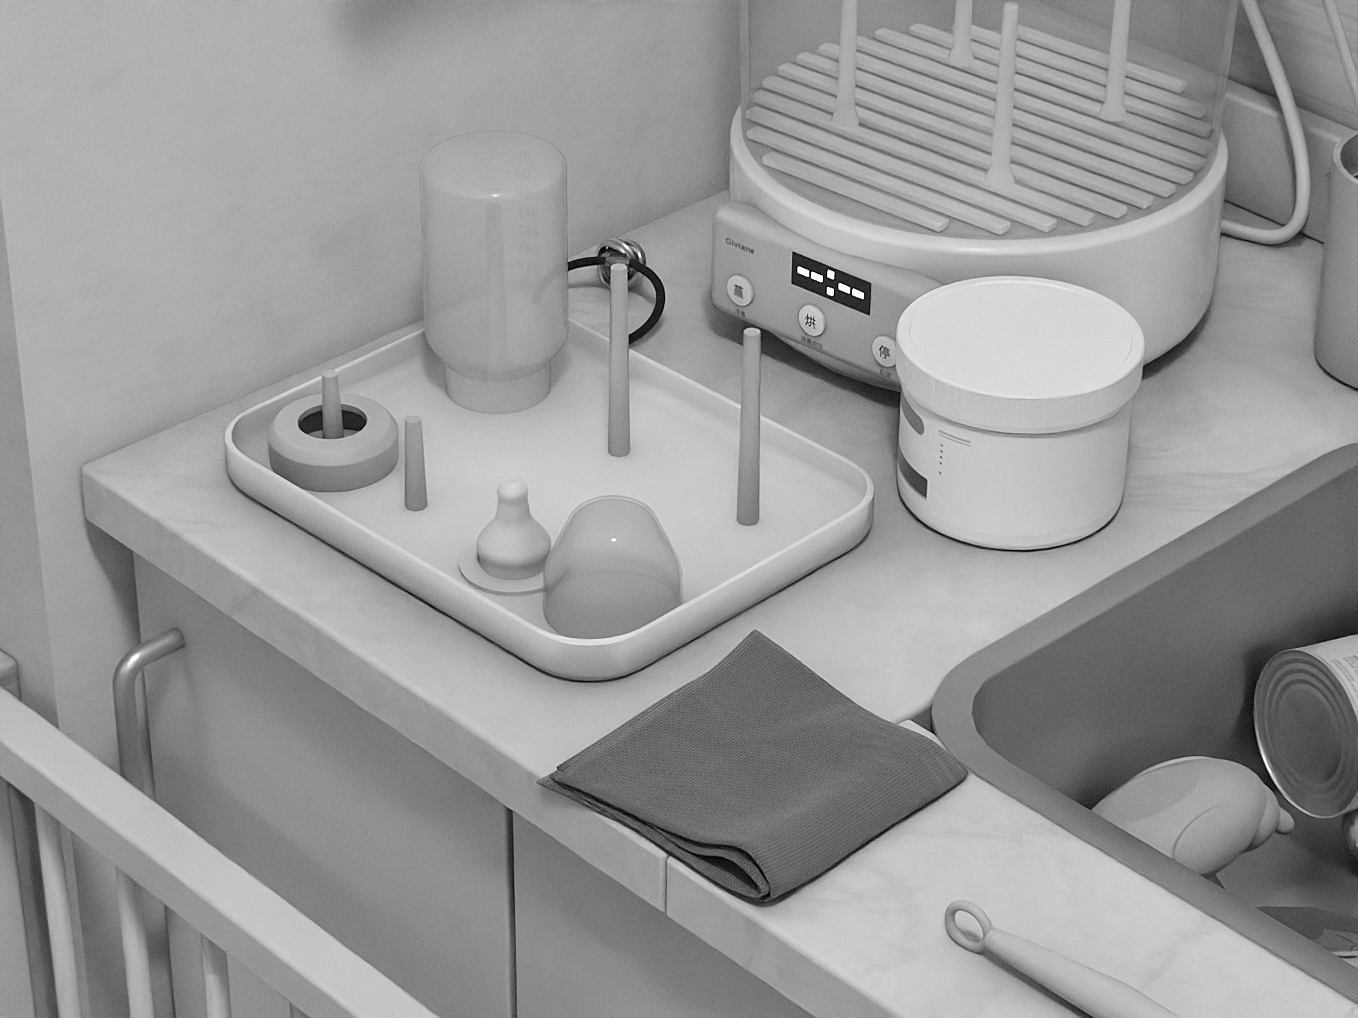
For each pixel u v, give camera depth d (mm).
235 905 1456
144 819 1506
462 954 1484
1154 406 1588
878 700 1389
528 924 1434
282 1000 1628
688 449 1541
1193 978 1244
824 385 1602
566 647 1385
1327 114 1713
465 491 1509
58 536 1556
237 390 1597
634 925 1373
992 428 1445
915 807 1322
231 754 1574
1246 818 1442
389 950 1532
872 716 1364
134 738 1569
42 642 1585
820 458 1514
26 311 1490
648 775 1332
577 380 1592
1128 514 1509
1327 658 1495
